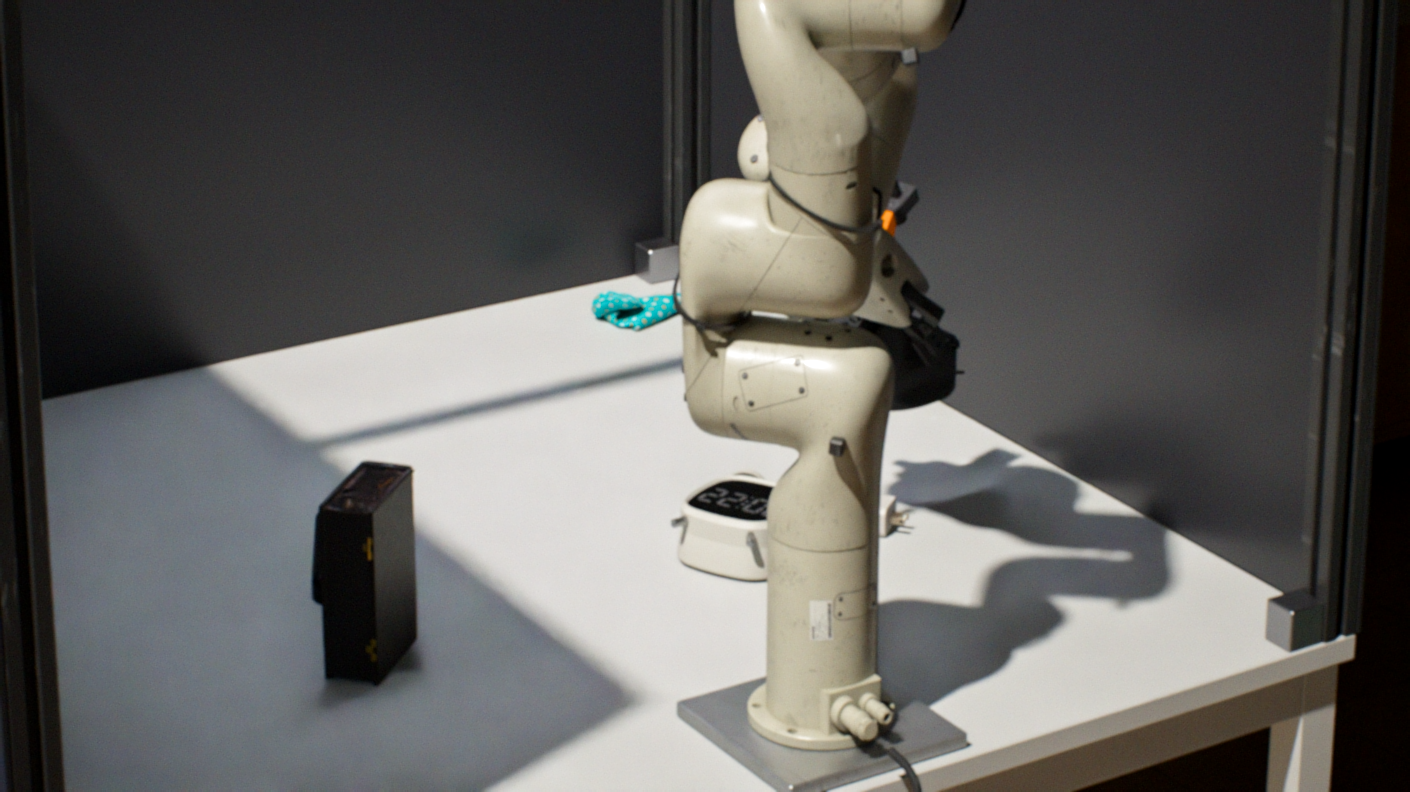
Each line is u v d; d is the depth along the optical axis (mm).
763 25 2756
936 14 2767
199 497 3454
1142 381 3397
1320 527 3151
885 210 3124
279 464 3534
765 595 3252
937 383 3377
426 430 3620
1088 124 3406
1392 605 5206
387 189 3853
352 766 2931
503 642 3155
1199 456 3338
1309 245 3152
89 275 3682
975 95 3561
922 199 3672
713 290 2844
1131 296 3391
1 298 2366
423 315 3920
